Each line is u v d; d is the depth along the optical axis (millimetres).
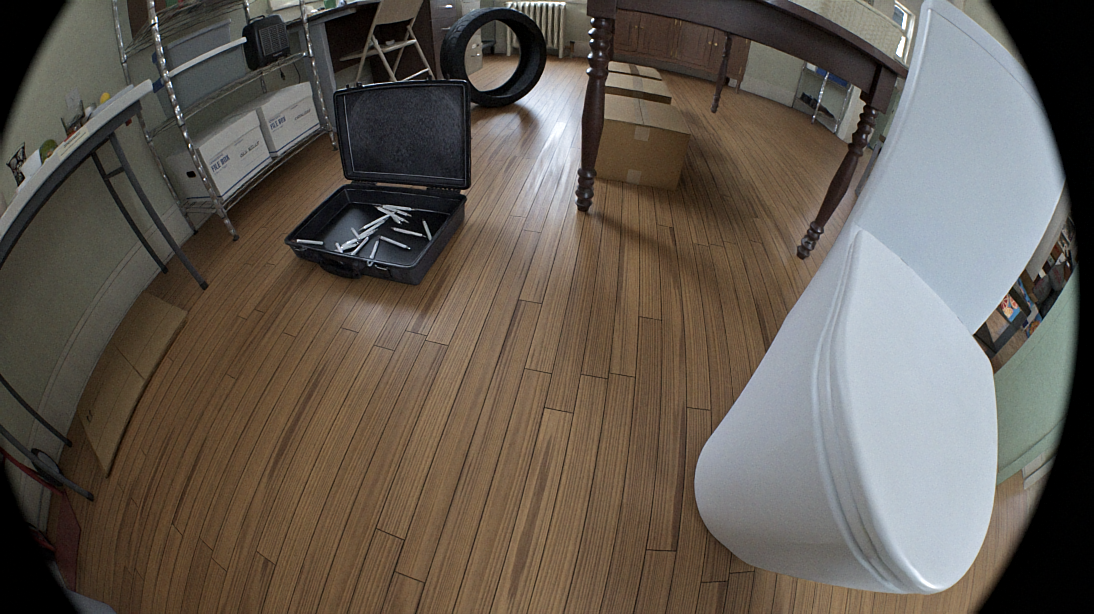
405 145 974
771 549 257
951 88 132
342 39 1481
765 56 2513
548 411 634
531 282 855
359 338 739
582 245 950
